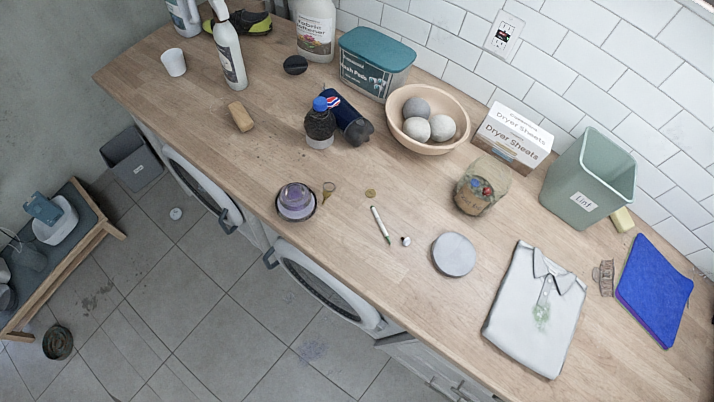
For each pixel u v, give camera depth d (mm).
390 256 627
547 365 512
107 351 1351
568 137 691
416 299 590
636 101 502
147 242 1604
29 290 1205
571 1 466
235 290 1507
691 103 415
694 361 498
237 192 685
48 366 1292
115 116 1538
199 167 721
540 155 635
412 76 853
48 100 1158
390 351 1181
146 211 1683
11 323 1140
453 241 625
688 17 334
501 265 617
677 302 560
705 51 345
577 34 504
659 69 426
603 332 546
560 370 507
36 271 1247
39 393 1228
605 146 580
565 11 488
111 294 1476
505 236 645
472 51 714
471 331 561
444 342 554
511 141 663
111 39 1244
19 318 1203
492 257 625
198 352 1375
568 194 598
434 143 738
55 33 1008
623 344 532
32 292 1197
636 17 399
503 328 548
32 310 1313
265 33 916
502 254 628
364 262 621
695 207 525
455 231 650
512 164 711
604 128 600
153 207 1694
